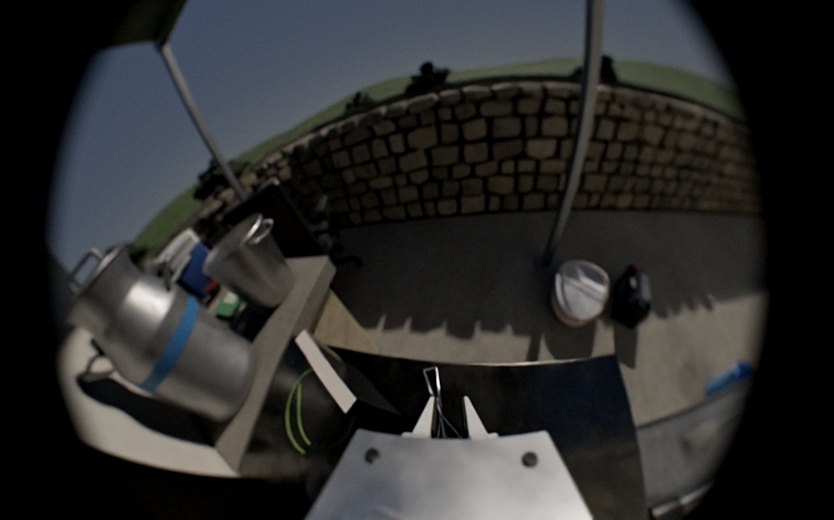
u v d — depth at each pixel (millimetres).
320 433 326
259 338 540
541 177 1520
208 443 302
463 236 1755
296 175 2008
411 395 351
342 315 864
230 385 361
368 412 217
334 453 295
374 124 1562
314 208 2314
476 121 1365
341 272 1852
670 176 967
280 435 327
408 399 347
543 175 1503
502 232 1661
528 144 1366
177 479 134
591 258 1203
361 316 1450
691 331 536
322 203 1377
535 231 1560
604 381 245
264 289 557
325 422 341
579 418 228
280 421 350
